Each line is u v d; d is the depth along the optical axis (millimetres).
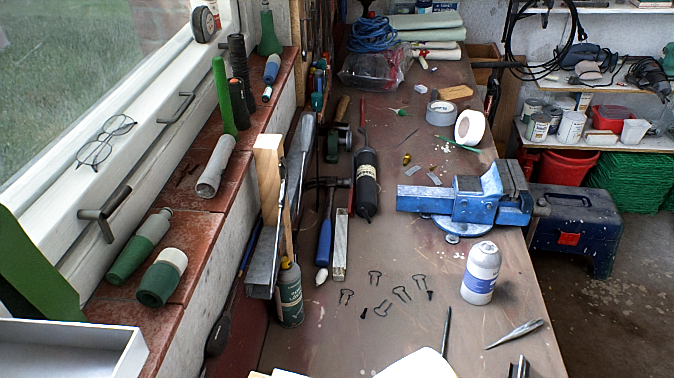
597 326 1968
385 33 1792
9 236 277
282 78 986
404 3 2215
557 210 2061
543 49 2398
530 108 2482
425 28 1950
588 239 2058
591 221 2021
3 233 273
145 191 635
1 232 271
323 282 1033
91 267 526
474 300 981
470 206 1131
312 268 1076
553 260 2264
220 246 699
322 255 1075
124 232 589
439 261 1089
